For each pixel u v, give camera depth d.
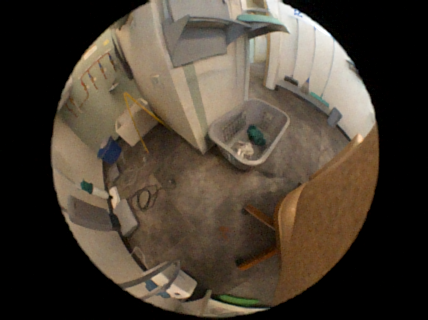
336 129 0.807
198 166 0.797
